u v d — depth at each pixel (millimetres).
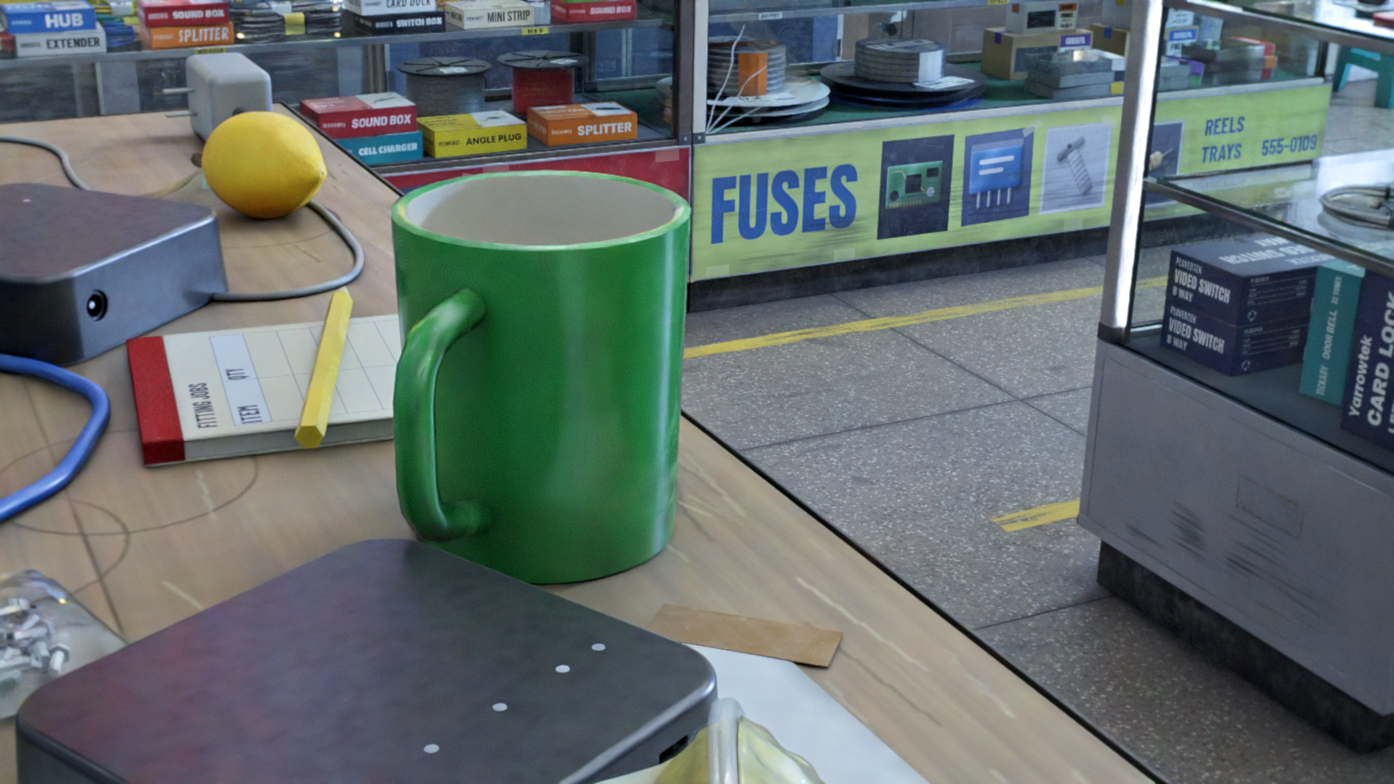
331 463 541
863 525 2366
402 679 357
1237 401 1935
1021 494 2470
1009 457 2593
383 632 375
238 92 899
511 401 447
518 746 334
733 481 534
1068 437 2669
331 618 380
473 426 453
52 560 477
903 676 427
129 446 551
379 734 337
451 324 426
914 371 2927
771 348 3021
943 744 399
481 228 501
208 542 489
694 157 3054
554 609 385
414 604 386
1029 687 423
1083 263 3526
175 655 364
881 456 2588
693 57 2992
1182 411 2007
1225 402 1941
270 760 328
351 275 712
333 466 539
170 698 348
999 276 3434
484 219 501
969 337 3092
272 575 471
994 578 2227
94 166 883
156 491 520
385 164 2816
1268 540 1912
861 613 457
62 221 669
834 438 2649
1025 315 3212
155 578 468
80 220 670
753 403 2778
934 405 2784
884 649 439
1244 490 1934
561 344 442
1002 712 412
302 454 548
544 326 439
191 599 458
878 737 401
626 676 359
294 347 615
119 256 633
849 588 470
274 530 497
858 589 469
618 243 438
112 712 343
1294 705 1934
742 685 420
